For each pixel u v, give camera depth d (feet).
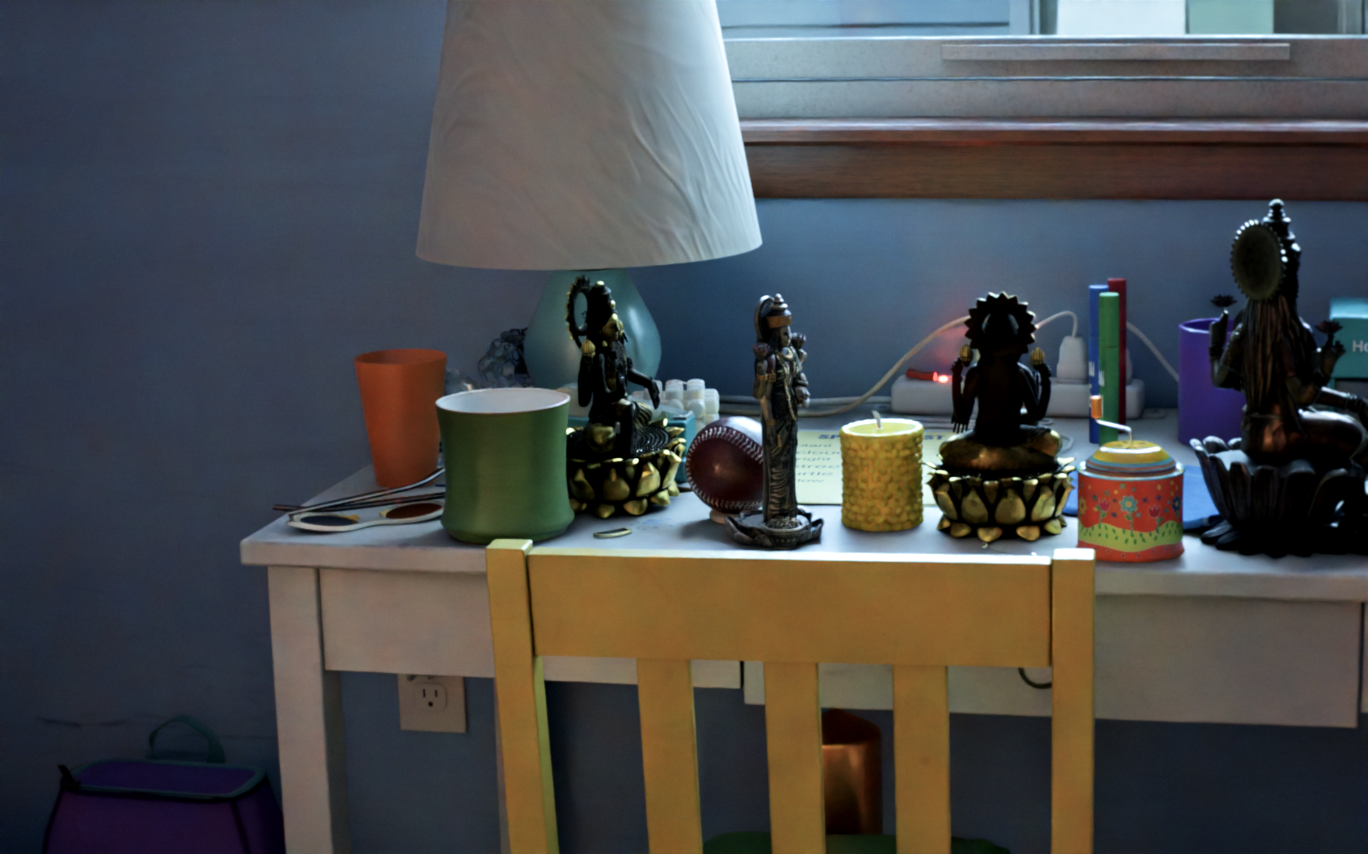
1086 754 5.306
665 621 5.387
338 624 6.424
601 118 6.917
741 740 8.301
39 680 8.871
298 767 6.509
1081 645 5.228
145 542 8.664
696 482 6.362
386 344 8.316
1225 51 7.653
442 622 6.356
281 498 8.512
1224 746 7.930
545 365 7.325
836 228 7.894
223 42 8.241
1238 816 7.964
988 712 6.074
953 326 7.678
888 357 7.937
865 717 8.187
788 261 7.950
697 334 8.065
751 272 7.985
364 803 8.665
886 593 5.276
